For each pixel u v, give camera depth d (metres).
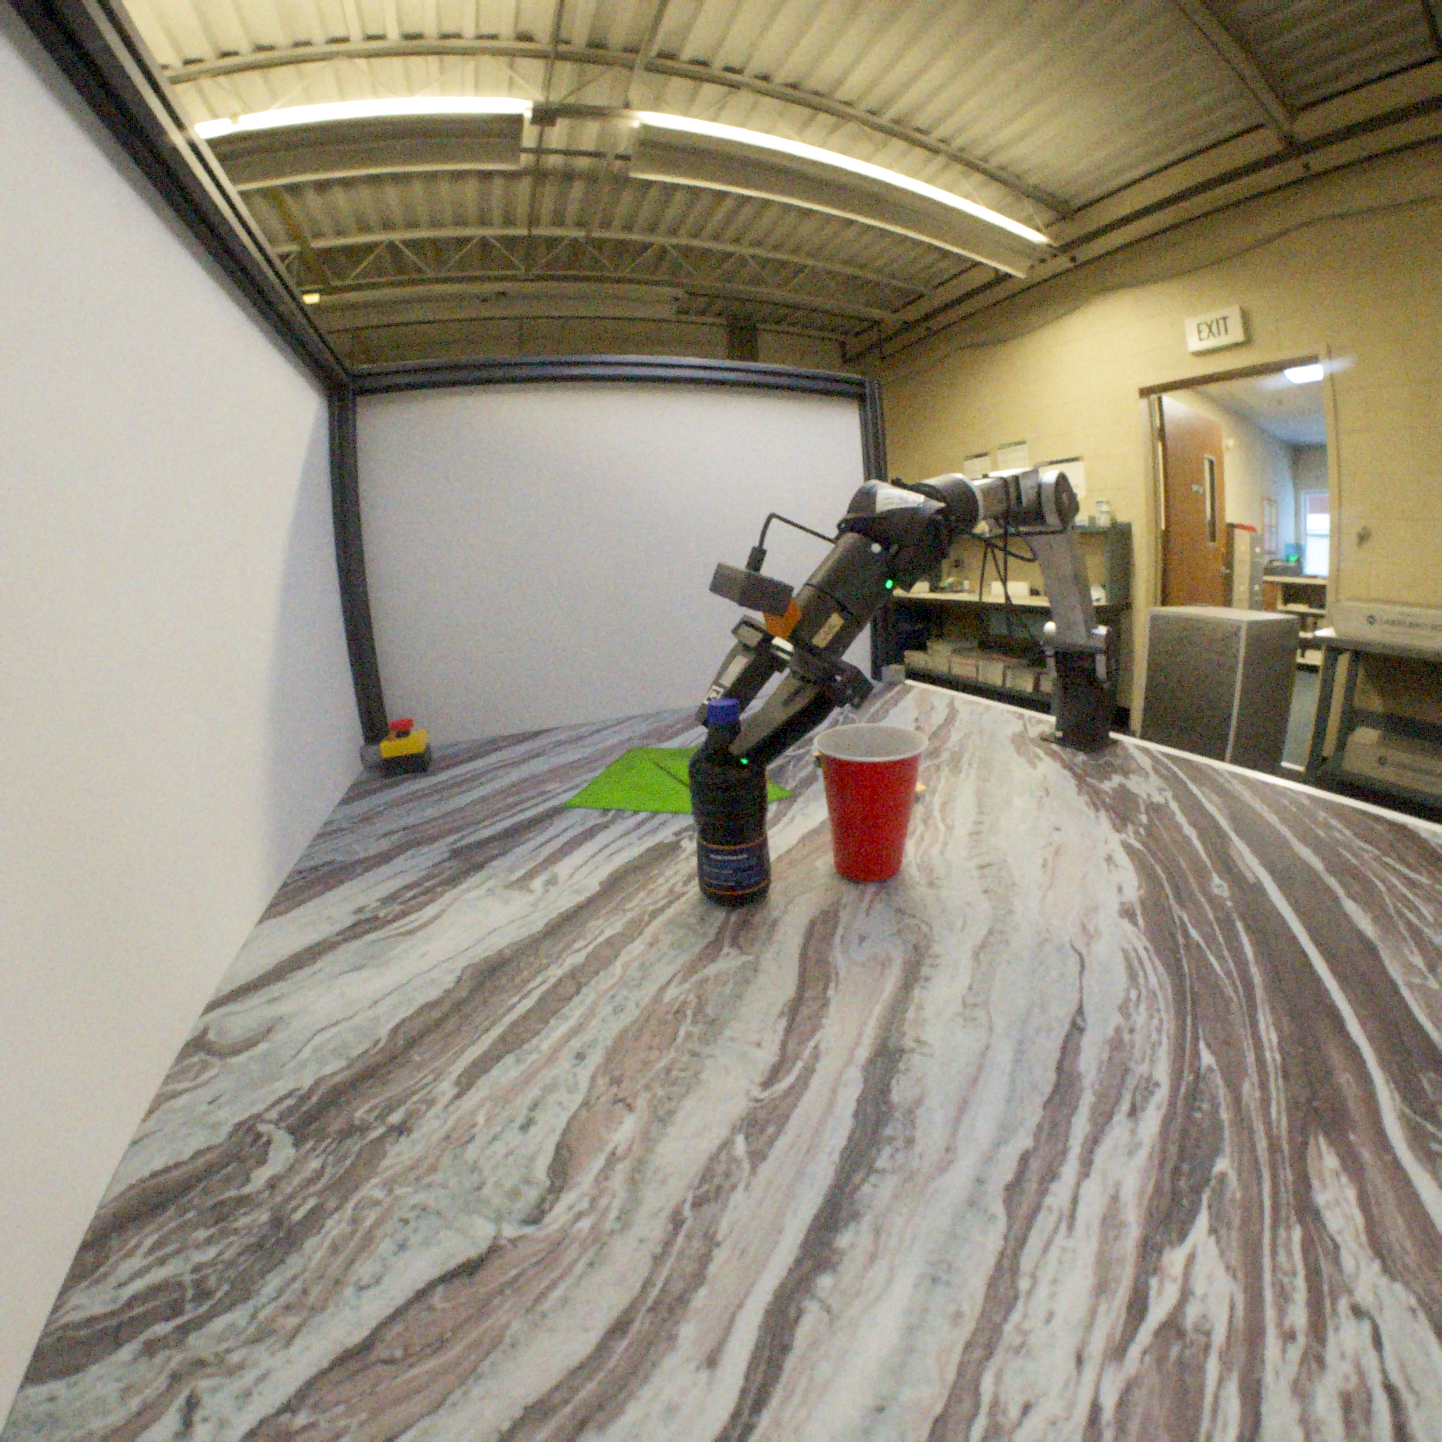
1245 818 0.443
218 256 0.326
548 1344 0.124
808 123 2.016
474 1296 0.139
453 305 2.805
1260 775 0.535
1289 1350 0.067
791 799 0.637
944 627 4.604
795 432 1.089
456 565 0.899
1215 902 0.334
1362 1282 0.073
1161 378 2.386
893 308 4.246
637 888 0.467
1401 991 0.188
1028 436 3.406
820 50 1.540
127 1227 0.116
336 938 0.379
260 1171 0.172
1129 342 2.508
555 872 0.498
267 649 0.508
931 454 4.366
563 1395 0.105
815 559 1.156
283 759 0.518
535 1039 0.293
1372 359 1.342
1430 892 0.250
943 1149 0.204
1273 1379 0.061
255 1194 0.159
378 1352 0.107
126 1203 0.126
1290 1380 0.057
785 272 3.639
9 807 0.150
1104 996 0.277
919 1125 0.220
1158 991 0.268
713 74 1.660
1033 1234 0.152
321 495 0.714
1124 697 3.054
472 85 1.521
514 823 0.608
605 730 0.980
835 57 1.552
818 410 1.099
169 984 0.245
